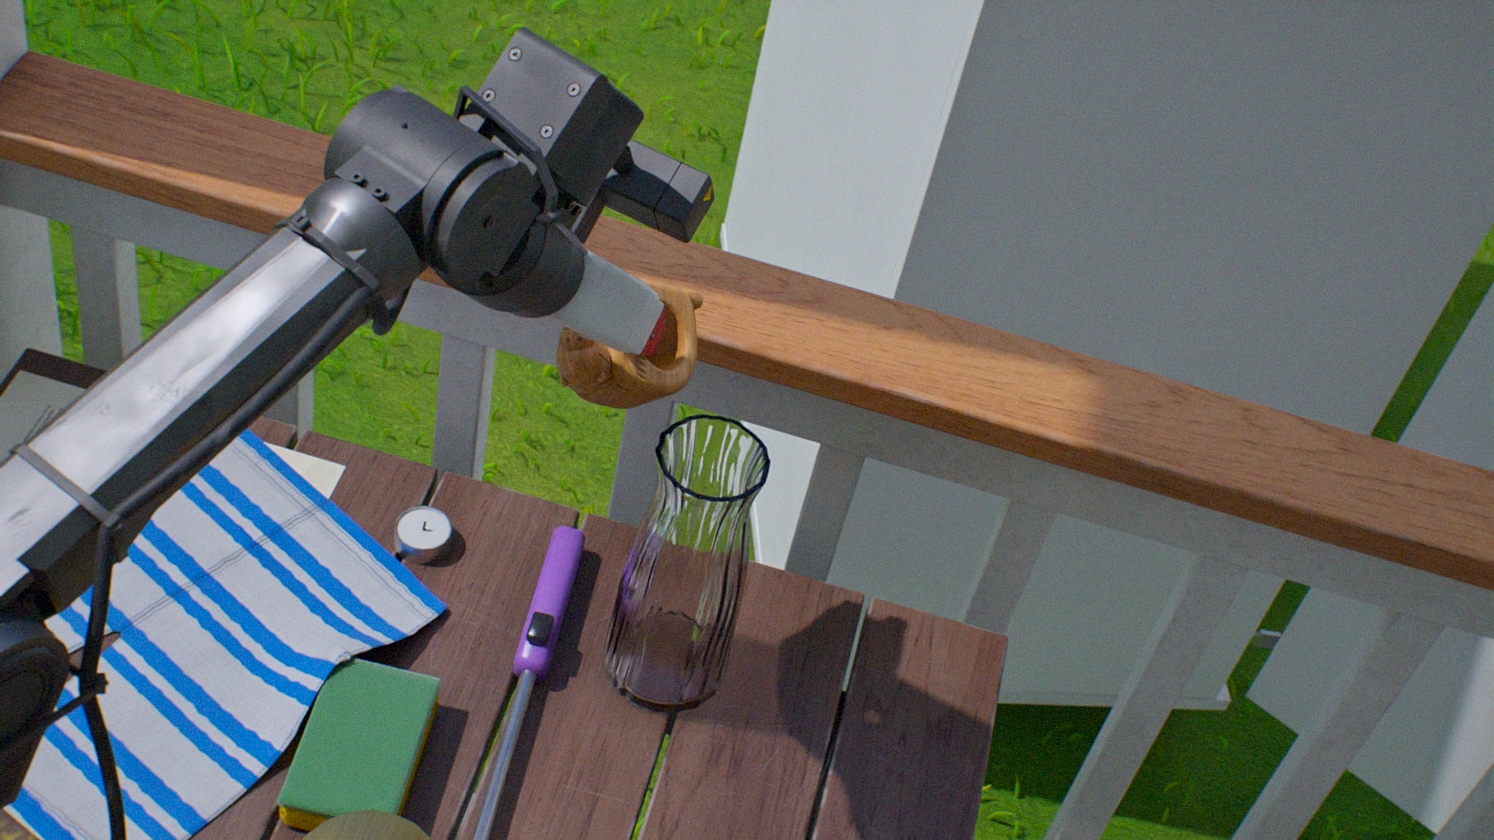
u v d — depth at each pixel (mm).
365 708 1189
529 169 839
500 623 1285
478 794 1195
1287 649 2075
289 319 779
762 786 1232
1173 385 1282
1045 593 1984
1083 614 2015
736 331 1249
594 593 1315
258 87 2688
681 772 1229
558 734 1234
